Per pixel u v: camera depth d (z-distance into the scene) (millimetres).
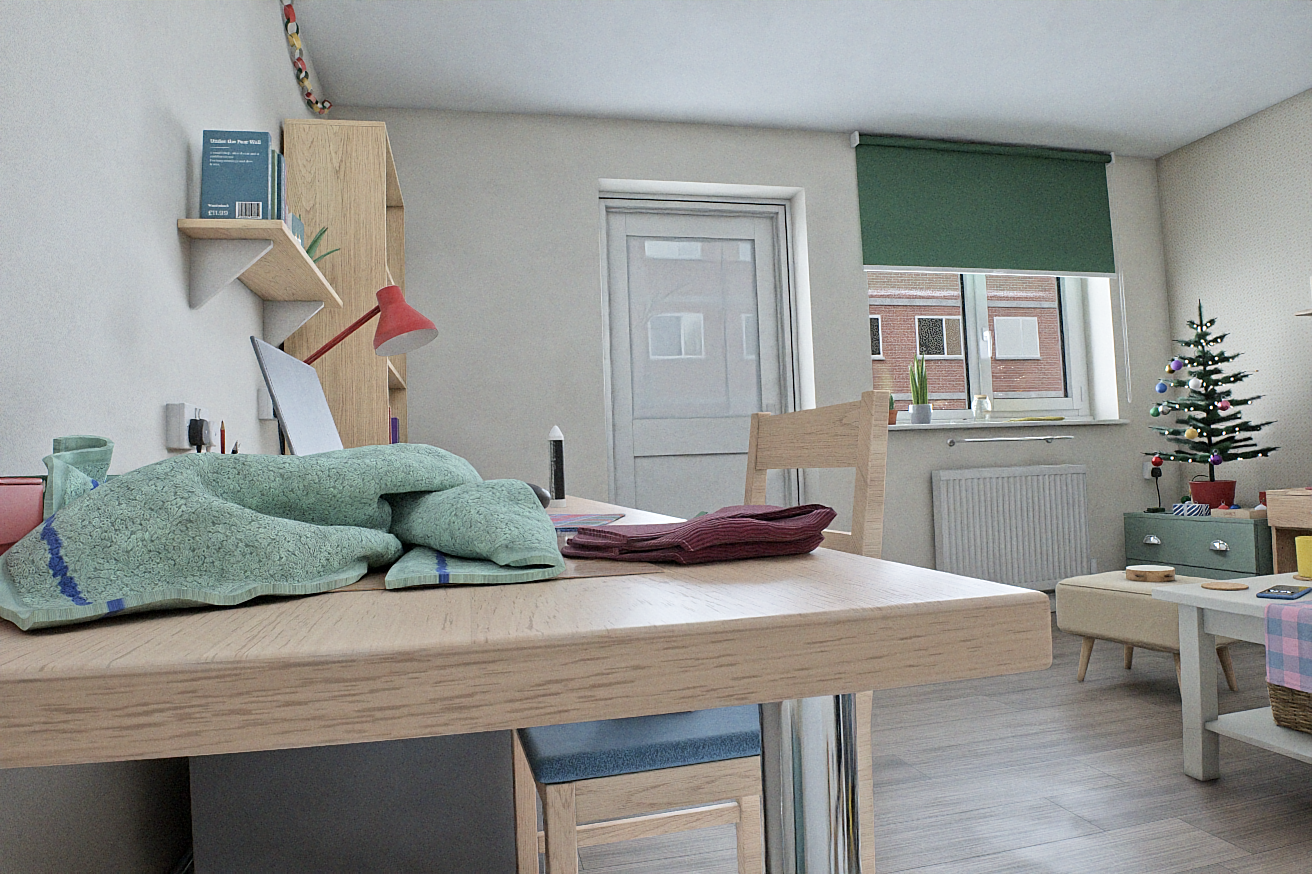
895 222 3891
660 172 3663
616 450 3798
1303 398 3519
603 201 3785
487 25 2813
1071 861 1513
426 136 3444
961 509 3796
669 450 3854
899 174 3915
